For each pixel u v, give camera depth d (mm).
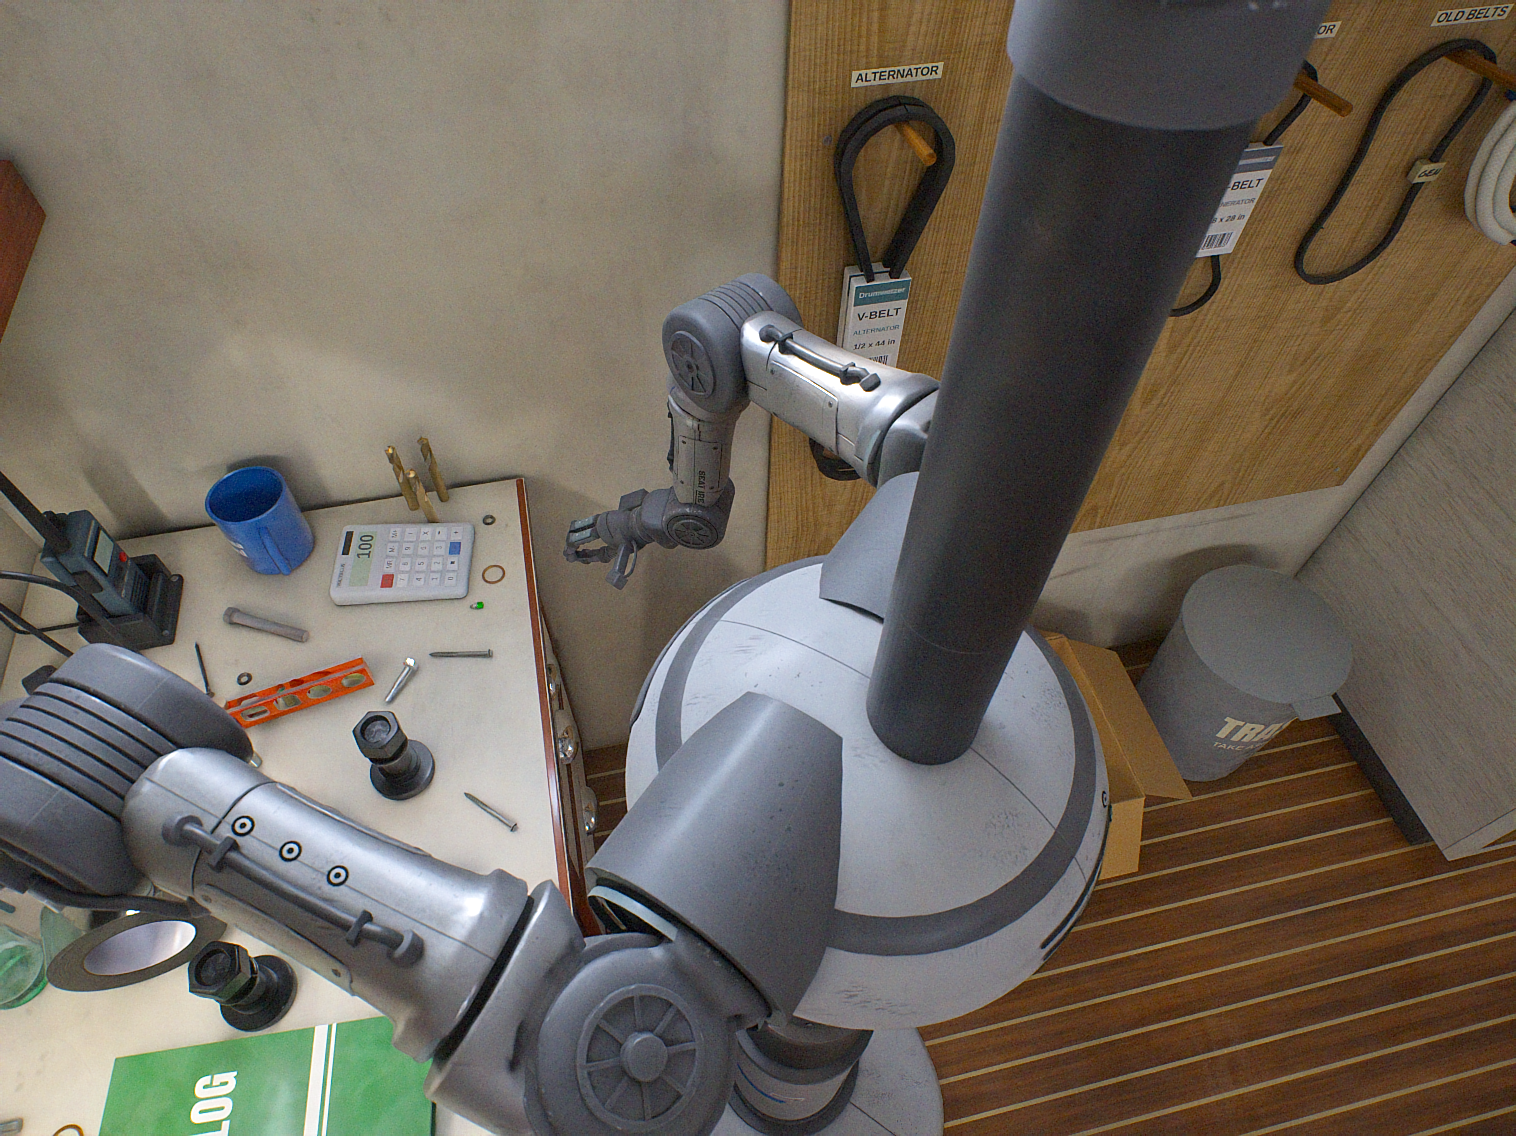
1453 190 1108
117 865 361
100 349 904
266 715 947
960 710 380
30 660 991
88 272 842
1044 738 445
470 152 832
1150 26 168
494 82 789
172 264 853
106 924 716
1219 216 1037
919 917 408
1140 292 216
